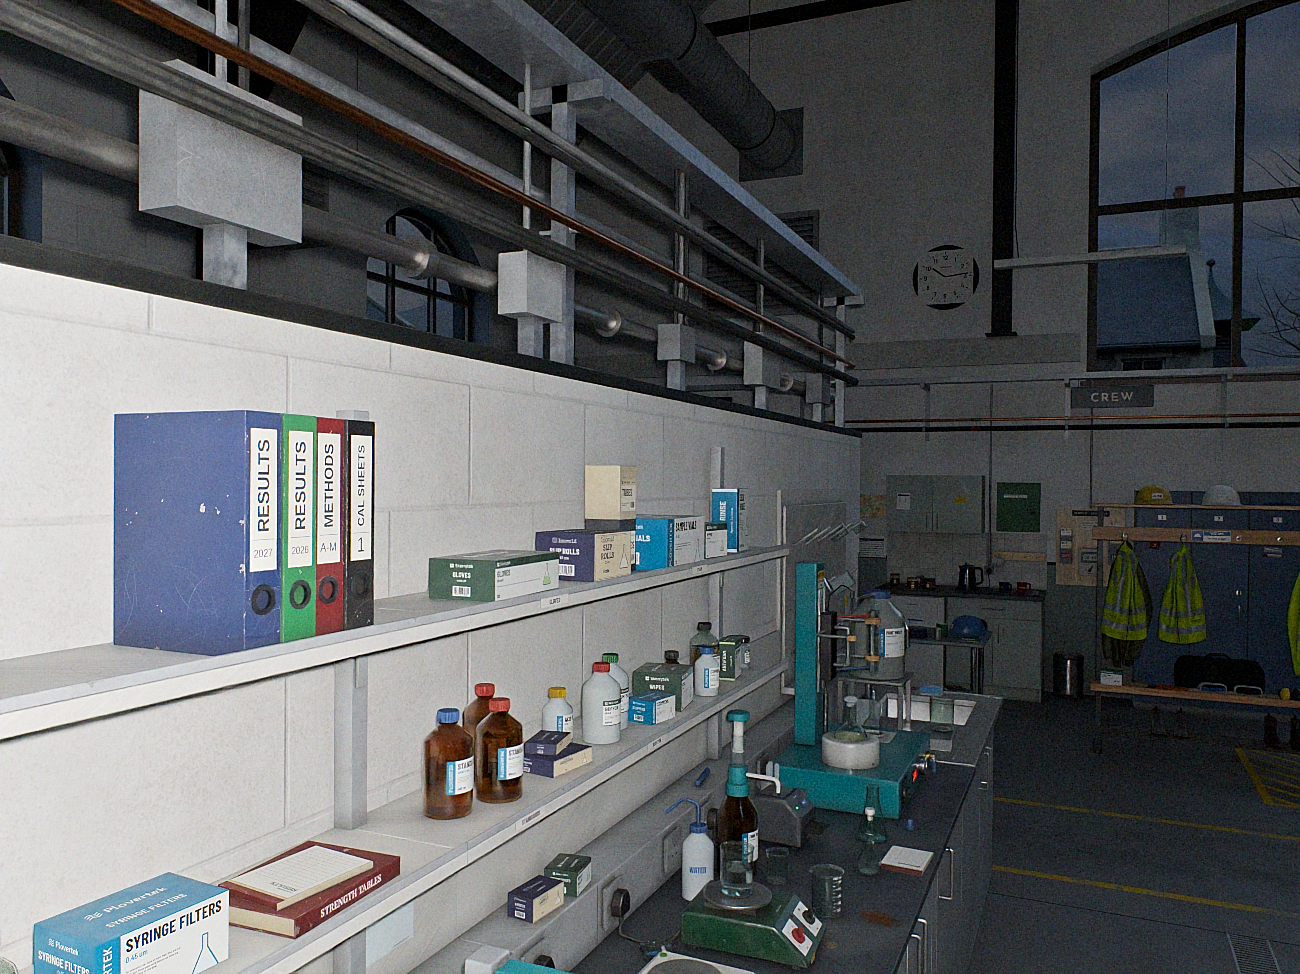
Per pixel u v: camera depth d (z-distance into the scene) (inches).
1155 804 224.67
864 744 113.80
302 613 43.31
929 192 362.17
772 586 139.79
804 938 76.30
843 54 374.92
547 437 81.28
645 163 110.01
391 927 62.71
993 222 346.33
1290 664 301.77
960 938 130.47
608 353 416.53
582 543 72.30
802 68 381.48
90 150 48.84
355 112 60.25
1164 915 166.80
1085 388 331.11
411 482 65.05
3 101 44.95
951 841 120.35
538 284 82.73
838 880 92.58
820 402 170.97
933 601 339.67
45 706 32.15
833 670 123.67
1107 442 338.31
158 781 47.58
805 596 123.27
